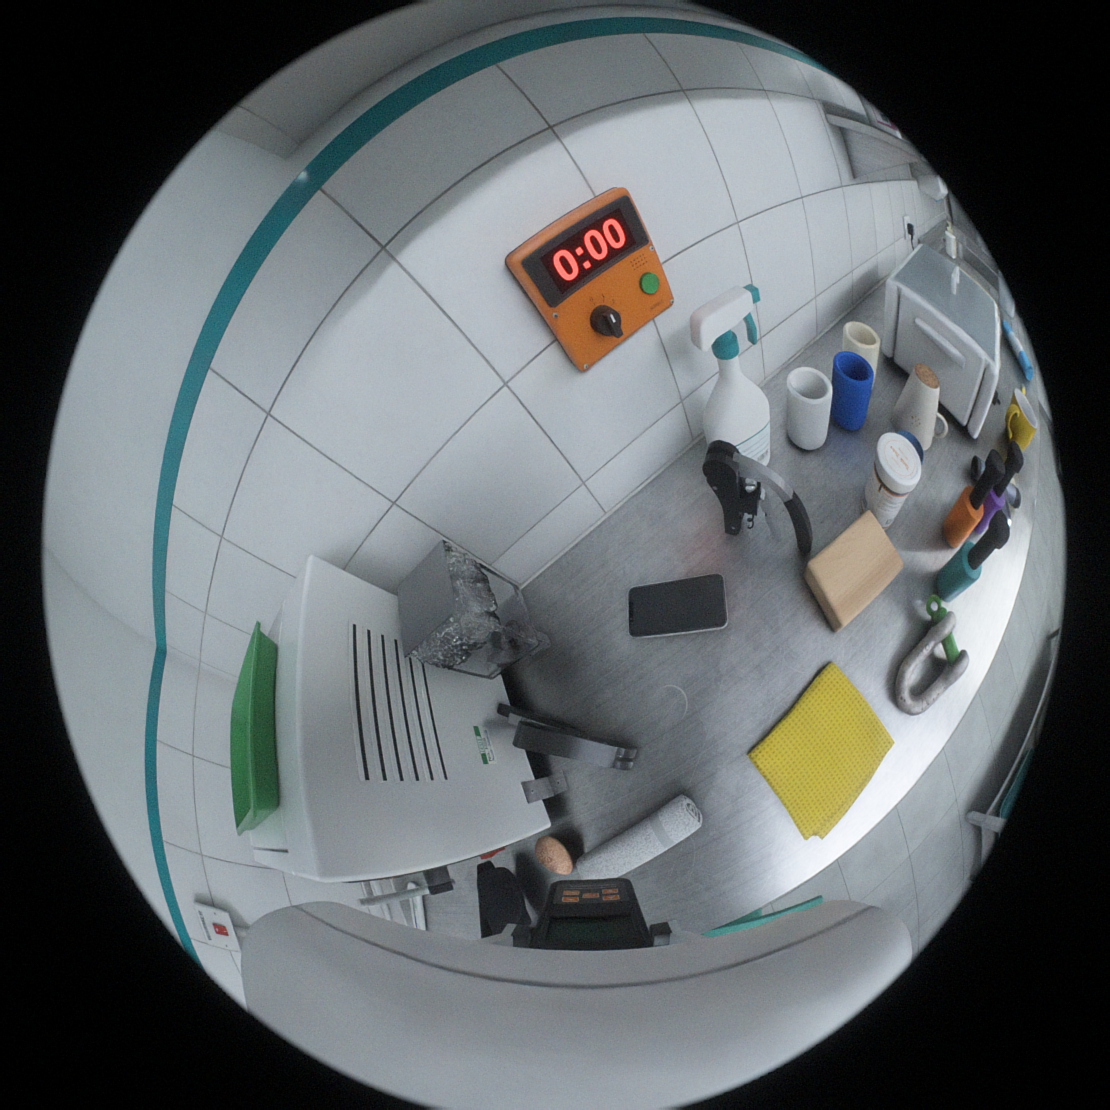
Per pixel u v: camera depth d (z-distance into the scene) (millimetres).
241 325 162
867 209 188
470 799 305
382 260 202
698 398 462
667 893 280
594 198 211
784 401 445
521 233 233
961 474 197
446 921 394
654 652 436
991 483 93
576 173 196
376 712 279
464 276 247
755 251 293
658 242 272
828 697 274
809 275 330
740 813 287
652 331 358
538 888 364
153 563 216
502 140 152
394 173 144
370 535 407
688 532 473
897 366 307
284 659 260
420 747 297
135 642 221
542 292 258
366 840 180
